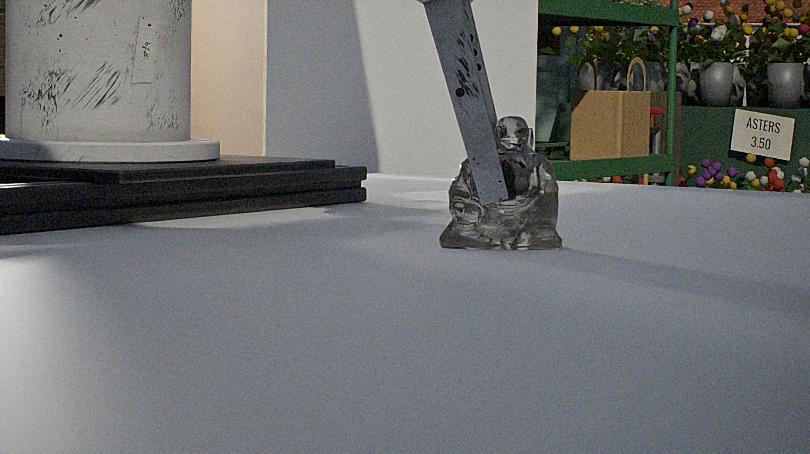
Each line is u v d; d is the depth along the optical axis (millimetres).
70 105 864
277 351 445
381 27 1393
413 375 413
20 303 529
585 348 460
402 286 592
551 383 405
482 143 717
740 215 953
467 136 717
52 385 390
